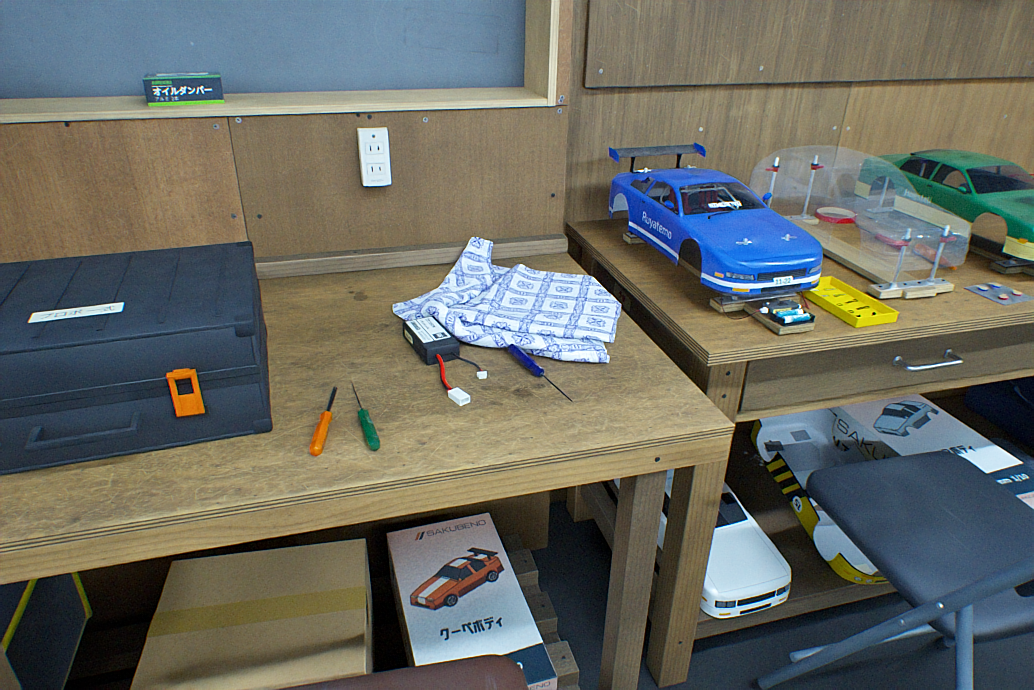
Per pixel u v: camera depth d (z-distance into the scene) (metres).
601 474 0.799
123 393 0.718
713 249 1.048
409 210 1.234
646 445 0.797
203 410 0.746
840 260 1.283
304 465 0.742
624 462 0.800
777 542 1.498
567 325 1.016
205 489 0.705
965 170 1.306
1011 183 1.298
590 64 1.338
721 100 1.460
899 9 1.460
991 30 1.542
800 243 1.075
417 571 1.304
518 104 1.198
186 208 1.133
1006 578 0.789
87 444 0.731
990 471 1.486
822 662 1.146
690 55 1.383
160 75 1.099
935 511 1.150
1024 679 1.395
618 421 0.824
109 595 1.422
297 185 1.164
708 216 1.129
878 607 1.550
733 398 1.075
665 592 1.282
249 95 1.191
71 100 1.119
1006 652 1.451
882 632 0.996
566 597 1.561
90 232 1.110
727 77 1.425
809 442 1.705
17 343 0.677
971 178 1.294
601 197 1.485
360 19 1.206
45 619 0.990
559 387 0.890
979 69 1.579
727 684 1.375
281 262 1.182
